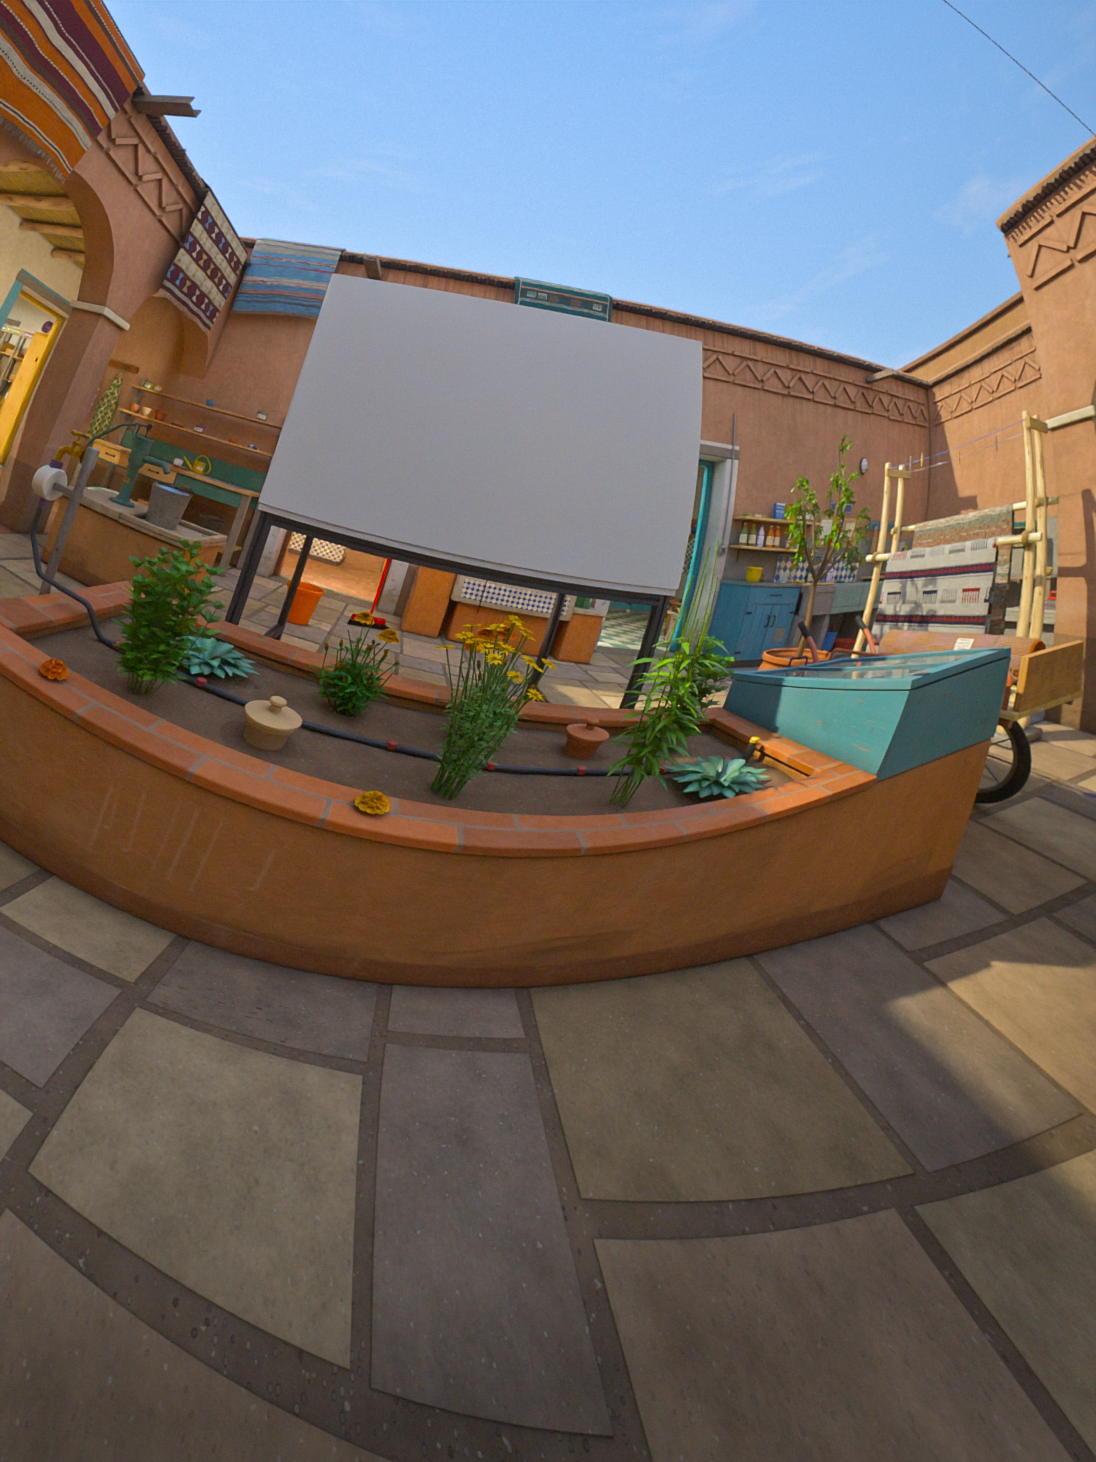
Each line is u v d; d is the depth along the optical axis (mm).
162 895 355
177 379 5061
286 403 4701
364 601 4006
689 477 1168
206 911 333
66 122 2347
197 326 4889
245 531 4251
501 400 1421
